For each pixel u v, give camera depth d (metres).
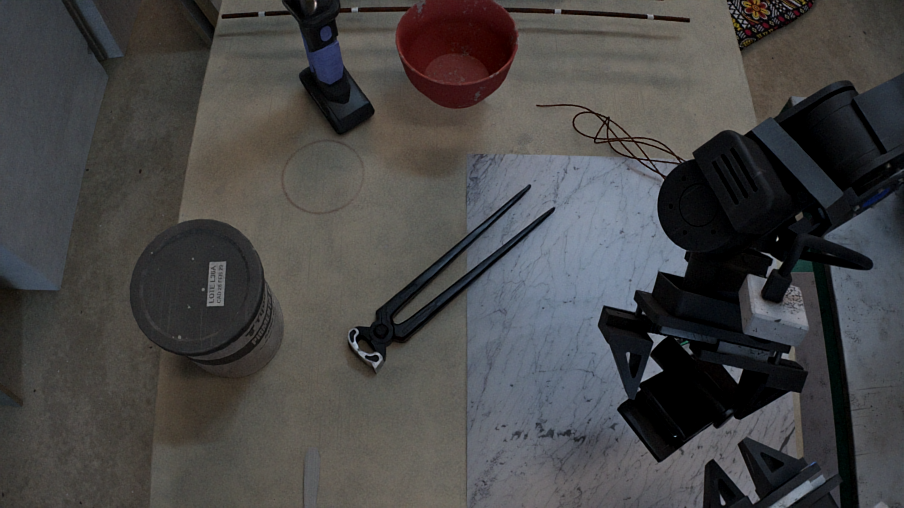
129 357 1.469
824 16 1.822
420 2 0.777
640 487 0.709
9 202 1.295
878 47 1.790
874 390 0.779
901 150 0.397
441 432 0.733
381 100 0.874
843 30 1.806
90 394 1.438
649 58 0.900
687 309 0.472
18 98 1.302
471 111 0.868
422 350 0.764
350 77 0.848
